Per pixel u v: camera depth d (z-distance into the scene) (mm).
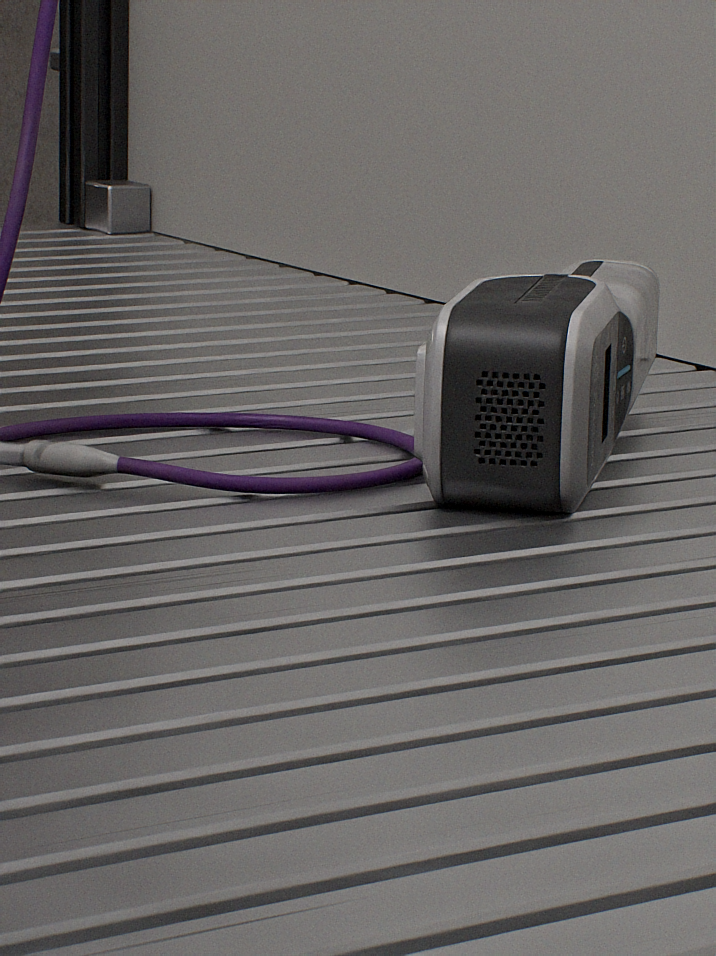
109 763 607
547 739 634
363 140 1356
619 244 1192
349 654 705
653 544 830
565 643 716
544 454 849
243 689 666
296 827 580
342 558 801
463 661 696
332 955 506
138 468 881
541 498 856
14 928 511
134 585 763
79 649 701
